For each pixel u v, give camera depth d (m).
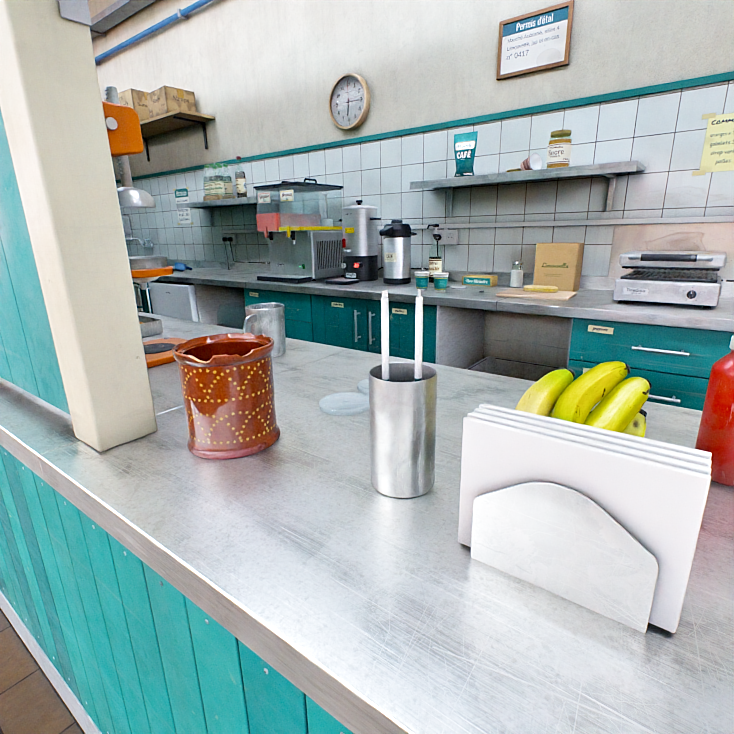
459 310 2.256
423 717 0.259
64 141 0.498
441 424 0.648
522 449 0.340
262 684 0.460
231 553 0.395
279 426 0.653
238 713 0.516
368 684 0.279
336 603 0.340
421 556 0.387
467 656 0.296
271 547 0.402
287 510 0.455
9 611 1.394
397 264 2.481
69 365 0.573
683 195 1.878
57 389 0.636
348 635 0.313
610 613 0.319
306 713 0.425
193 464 0.550
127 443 0.609
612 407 0.493
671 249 1.946
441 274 2.105
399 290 2.262
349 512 0.450
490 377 0.849
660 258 1.565
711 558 0.378
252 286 2.786
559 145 1.948
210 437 0.556
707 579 0.356
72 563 0.808
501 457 0.352
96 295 0.549
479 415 0.366
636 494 0.298
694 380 1.530
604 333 1.664
